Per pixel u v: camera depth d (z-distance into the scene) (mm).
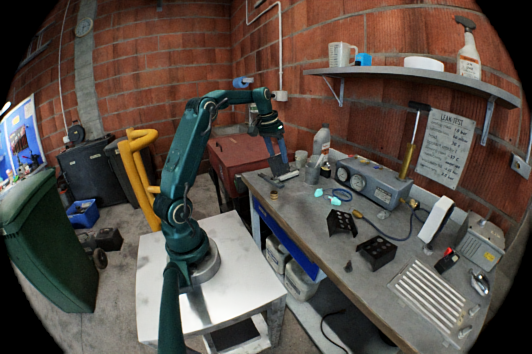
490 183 314
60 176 1539
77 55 1147
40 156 1241
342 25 725
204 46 2037
